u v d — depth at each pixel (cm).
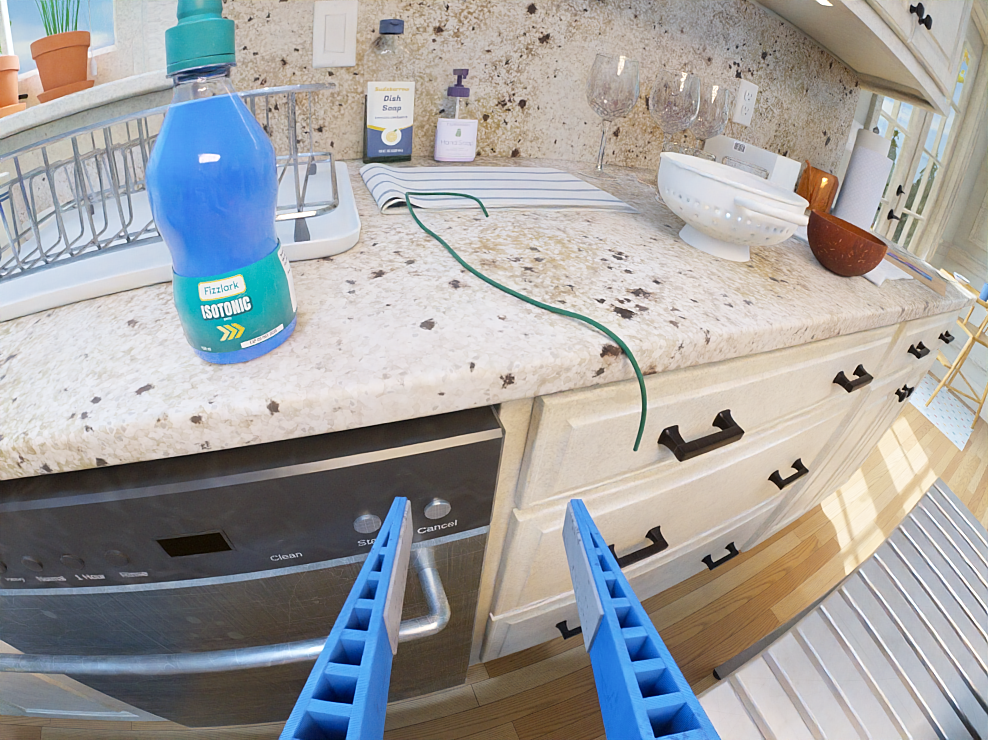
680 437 36.8
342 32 51.4
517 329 26.1
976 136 133.0
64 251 24.8
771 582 104.9
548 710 77.8
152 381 18.9
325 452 23.8
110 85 36.9
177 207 14.9
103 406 16.8
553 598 59.2
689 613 98.2
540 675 84.6
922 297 51.9
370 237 36.2
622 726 7.2
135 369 19.4
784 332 32.5
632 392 32.9
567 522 13.8
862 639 24.7
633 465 39.2
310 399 19.9
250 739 61.7
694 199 38.3
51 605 21.1
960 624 23.4
